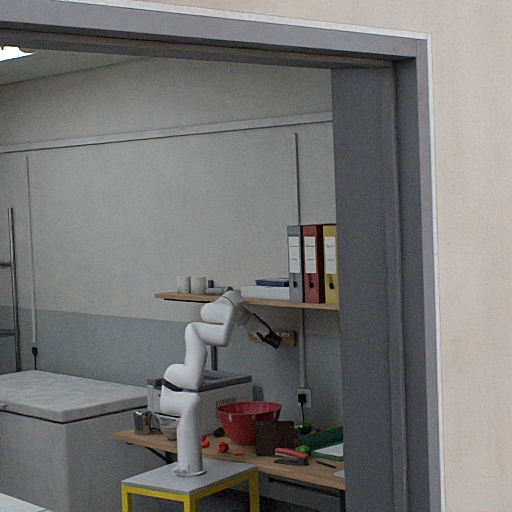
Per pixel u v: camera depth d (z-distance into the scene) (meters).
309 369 5.075
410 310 1.972
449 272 1.998
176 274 5.706
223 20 1.616
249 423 4.754
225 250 5.428
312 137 4.965
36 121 6.529
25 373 6.399
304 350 5.085
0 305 6.954
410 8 1.911
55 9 1.419
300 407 5.133
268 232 5.206
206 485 4.176
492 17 2.079
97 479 5.398
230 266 5.410
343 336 2.090
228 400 5.110
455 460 2.019
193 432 4.312
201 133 5.496
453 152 2.001
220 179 5.419
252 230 5.282
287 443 4.588
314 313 5.029
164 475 4.339
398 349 1.982
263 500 5.184
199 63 5.471
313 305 4.583
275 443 4.594
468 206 2.035
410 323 1.974
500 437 2.116
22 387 5.926
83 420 5.340
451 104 1.995
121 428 5.492
